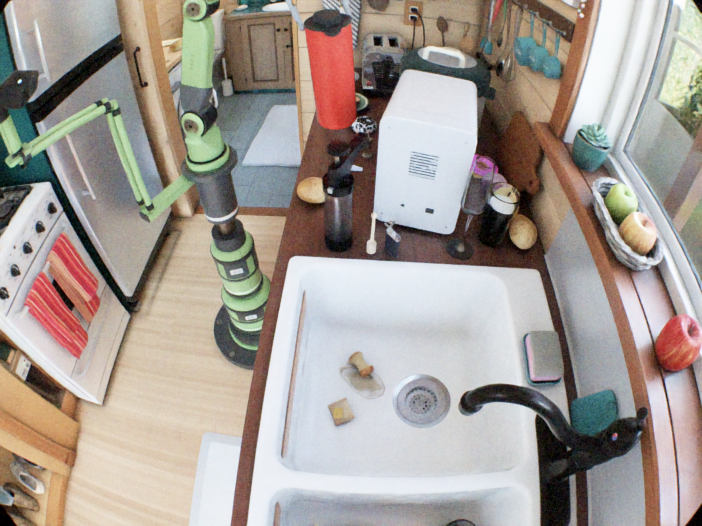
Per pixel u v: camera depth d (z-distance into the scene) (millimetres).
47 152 987
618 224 580
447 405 823
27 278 975
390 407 820
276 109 3042
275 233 2154
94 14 978
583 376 627
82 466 1217
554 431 390
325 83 807
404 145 739
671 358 373
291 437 693
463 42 1294
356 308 913
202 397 1526
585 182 664
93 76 1113
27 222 963
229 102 3207
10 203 988
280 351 689
